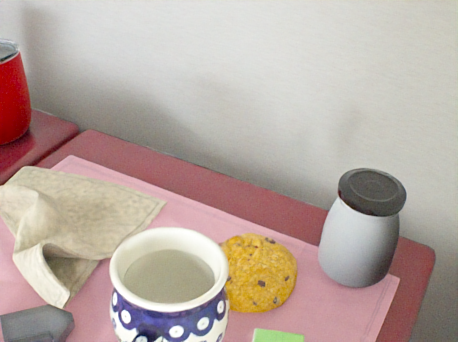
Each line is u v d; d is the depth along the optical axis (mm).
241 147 752
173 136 803
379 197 456
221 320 399
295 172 728
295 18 616
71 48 814
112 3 733
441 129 593
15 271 507
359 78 614
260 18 638
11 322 442
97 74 815
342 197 464
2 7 843
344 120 652
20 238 510
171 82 754
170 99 771
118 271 394
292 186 743
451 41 536
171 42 719
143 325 379
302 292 498
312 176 718
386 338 456
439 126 592
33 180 617
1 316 446
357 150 664
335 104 648
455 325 718
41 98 906
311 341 453
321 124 672
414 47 561
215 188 621
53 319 447
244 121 728
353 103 635
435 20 533
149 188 615
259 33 649
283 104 684
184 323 378
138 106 807
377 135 640
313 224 576
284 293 482
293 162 722
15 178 622
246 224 571
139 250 421
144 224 562
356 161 673
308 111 671
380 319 472
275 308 479
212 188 621
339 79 628
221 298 399
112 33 760
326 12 593
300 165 719
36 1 799
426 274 522
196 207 591
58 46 825
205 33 687
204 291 455
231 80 704
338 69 622
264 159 743
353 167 679
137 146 685
